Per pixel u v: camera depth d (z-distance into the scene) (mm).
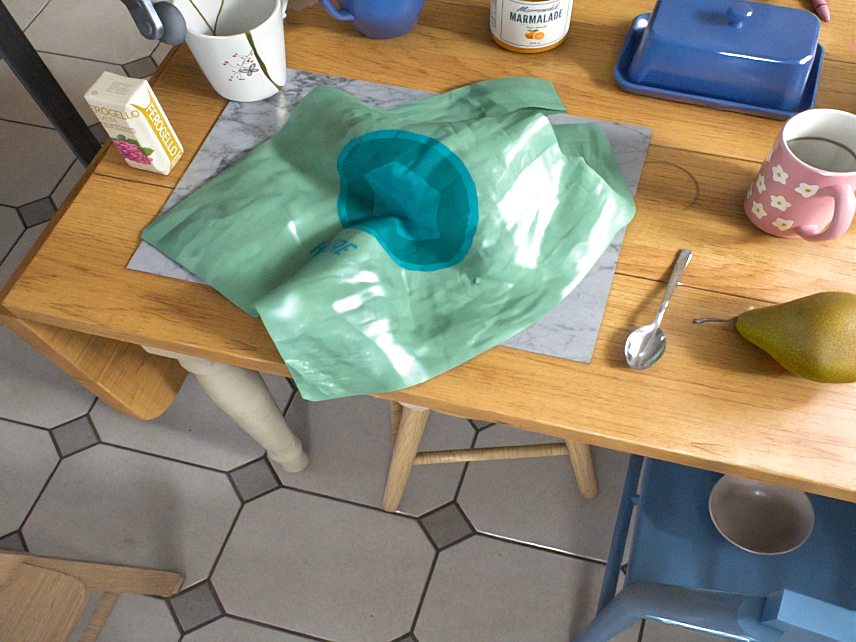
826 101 765
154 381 973
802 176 609
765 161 648
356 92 780
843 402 612
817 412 608
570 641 1211
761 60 711
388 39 820
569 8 768
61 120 1211
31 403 1426
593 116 762
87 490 1344
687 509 862
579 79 786
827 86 775
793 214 651
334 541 1293
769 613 434
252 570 1273
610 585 1055
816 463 588
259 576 1268
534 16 754
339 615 1236
